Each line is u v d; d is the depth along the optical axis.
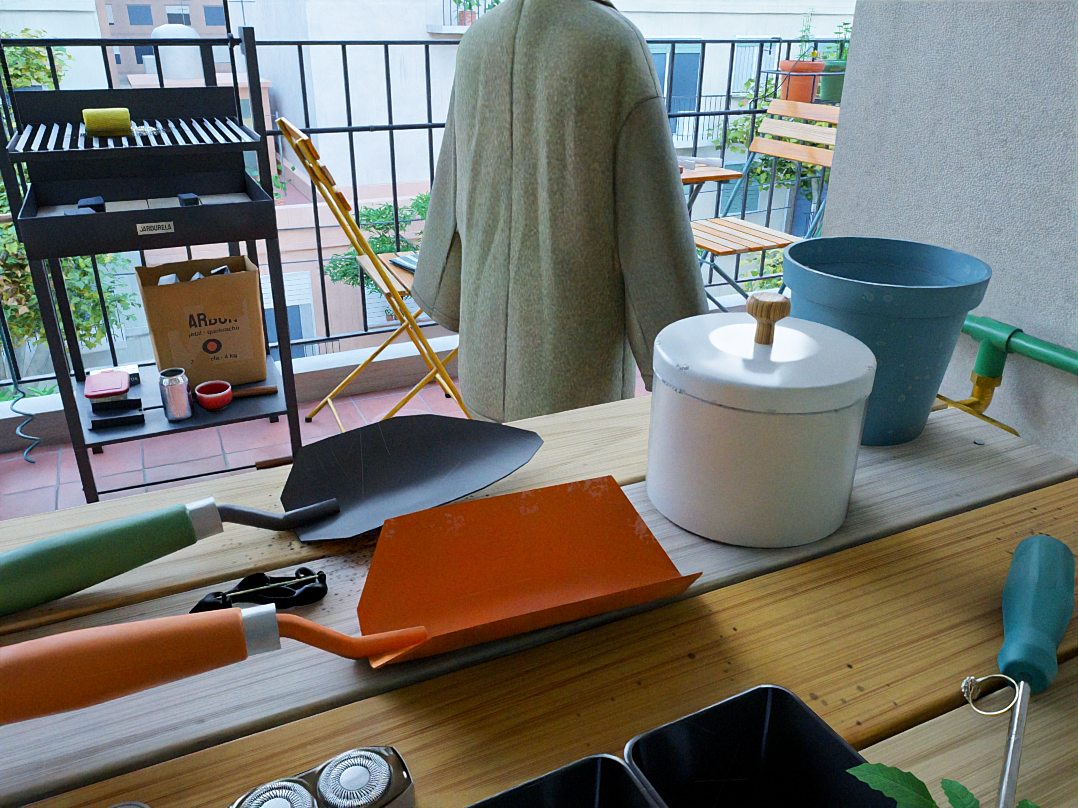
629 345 1.436
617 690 0.337
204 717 0.322
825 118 2.599
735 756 0.270
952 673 0.347
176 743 0.310
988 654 0.358
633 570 0.402
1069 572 0.374
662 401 0.433
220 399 2.019
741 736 0.269
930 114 0.995
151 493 0.469
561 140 1.258
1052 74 0.859
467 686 0.338
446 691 0.335
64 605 0.381
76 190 2.058
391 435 0.482
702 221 2.798
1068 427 0.906
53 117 1.982
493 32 1.292
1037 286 0.911
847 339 0.446
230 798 0.289
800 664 0.351
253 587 0.386
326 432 2.425
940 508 0.464
